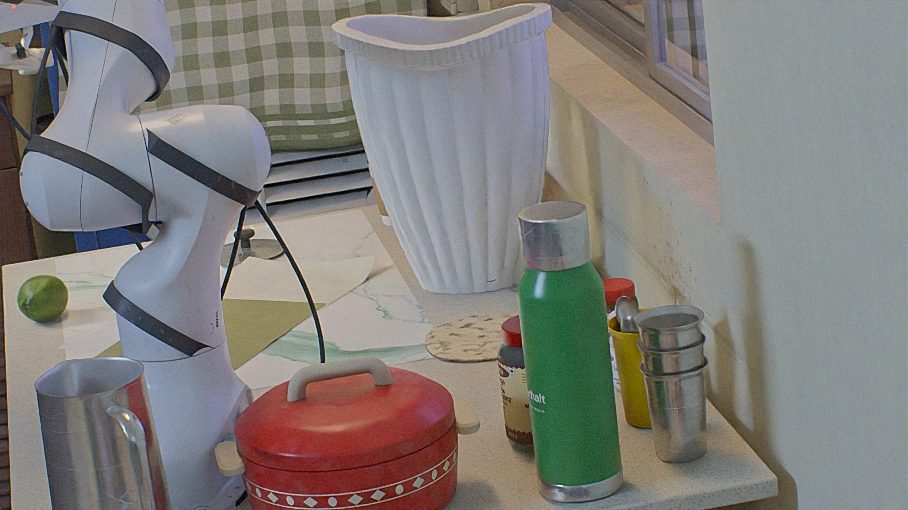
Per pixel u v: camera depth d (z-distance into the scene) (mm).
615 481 2317
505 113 2866
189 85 3758
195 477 2381
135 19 2430
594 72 3171
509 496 2343
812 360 2206
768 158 2238
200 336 2427
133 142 2366
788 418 2318
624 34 3222
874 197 1957
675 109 2886
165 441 2390
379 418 2261
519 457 2436
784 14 2115
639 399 2459
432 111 2863
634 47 3179
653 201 2717
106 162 2355
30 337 3001
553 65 3238
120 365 2299
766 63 2194
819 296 2152
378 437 2245
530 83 2874
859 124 1964
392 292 3005
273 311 2981
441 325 2850
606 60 3205
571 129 3094
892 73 1865
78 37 2433
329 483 2242
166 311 2406
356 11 3772
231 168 2385
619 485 2325
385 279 3060
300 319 2940
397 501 2263
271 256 3194
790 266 2226
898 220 1909
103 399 2209
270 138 3810
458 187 2899
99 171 2348
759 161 2269
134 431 2178
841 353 2116
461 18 2976
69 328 3015
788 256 2227
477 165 2885
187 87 3759
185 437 2392
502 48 2832
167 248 2408
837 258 2082
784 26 2121
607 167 2922
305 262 3149
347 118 3811
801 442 2287
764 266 2312
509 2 3523
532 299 2255
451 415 2313
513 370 2416
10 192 3948
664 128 2850
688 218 2572
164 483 2279
